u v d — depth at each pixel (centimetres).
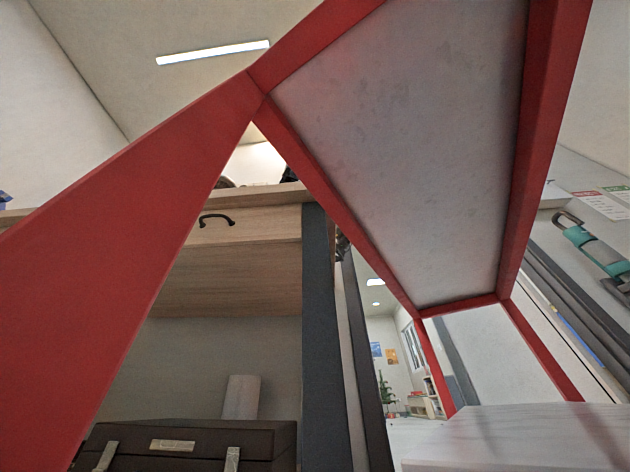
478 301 79.6
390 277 59.1
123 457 37.5
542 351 61.8
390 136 32.4
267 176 195.5
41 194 164.2
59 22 170.4
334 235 74.9
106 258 5.6
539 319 100.5
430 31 22.9
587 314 83.7
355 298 100.6
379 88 27.4
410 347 597.3
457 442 11.2
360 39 23.6
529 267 107.9
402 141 33.0
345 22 19.8
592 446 8.5
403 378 594.5
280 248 56.0
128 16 169.6
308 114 30.0
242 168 212.5
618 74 144.3
